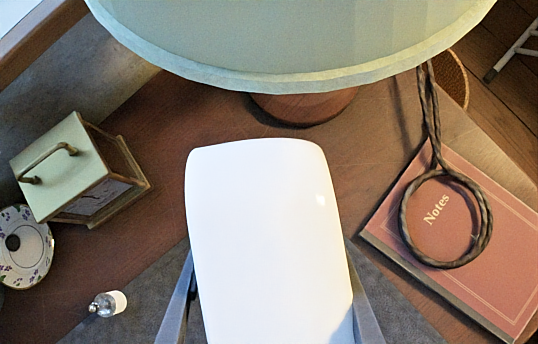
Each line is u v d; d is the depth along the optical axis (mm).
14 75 346
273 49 159
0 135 421
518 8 1244
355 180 440
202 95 494
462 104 927
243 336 132
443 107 448
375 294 400
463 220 399
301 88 172
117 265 450
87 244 462
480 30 1243
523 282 370
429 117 418
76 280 451
